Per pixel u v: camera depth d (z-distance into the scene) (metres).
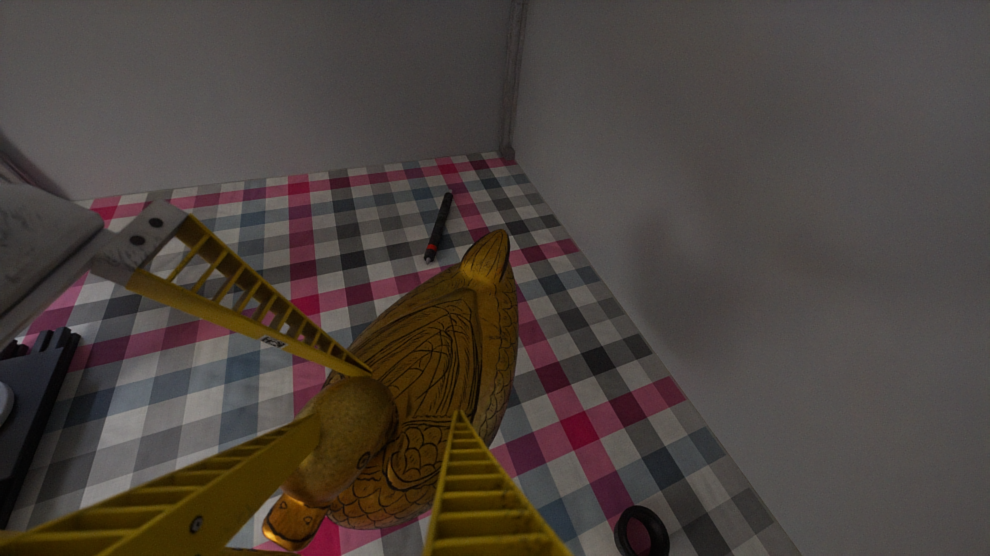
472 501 0.093
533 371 0.597
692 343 0.557
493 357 0.282
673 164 0.511
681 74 0.466
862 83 0.306
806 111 0.348
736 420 0.512
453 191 0.899
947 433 0.307
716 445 0.548
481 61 0.849
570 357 0.622
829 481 0.410
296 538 0.173
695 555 0.453
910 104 0.283
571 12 0.644
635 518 0.472
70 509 0.417
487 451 0.121
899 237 0.307
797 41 0.342
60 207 0.129
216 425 0.492
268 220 0.763
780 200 0.389
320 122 0.812
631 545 0.453
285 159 0.842
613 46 0.567
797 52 0.344
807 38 0.334
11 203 0.120
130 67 0.628
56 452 0.452
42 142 0.656
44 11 0.547
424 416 0.235
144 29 0.601
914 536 0.347
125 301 0.601
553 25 0.704
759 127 0.392
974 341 0.281
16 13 0.538
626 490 0.493
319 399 0.182
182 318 0.592
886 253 0.317
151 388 0.515
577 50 0.653
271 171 0.850
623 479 0.502
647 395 0.590
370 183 0.885
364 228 0.778
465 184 0.924
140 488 0.096
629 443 0.536
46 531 0.079
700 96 0.448
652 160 0.546
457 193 0.896
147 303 0.603
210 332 0.581
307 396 0.531
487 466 0.112
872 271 0.330
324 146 0.854
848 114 0.320
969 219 0.269
